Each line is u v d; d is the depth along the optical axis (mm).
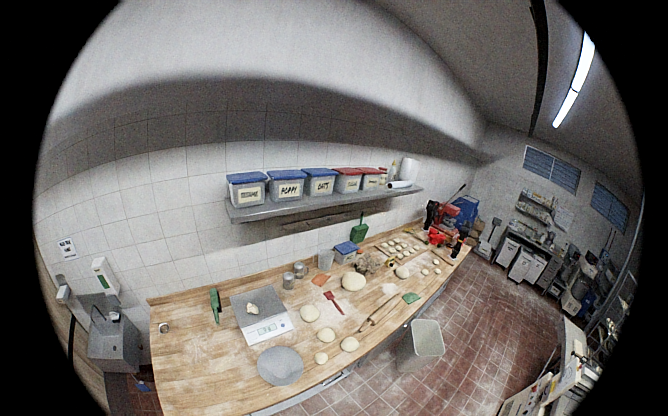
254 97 737
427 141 1798
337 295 1175
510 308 1988
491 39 667
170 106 503
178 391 356
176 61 409
